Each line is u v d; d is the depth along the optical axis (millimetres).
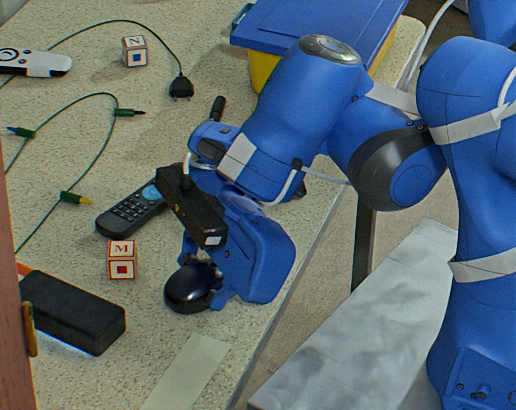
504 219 1269
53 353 1345
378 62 1871
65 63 1767
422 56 3356
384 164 1349
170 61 1839
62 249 1481
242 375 1362
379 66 1898
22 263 1452
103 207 1554
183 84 1770
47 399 1291
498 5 1439
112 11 1932
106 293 1432
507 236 1265
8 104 1702
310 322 2495
